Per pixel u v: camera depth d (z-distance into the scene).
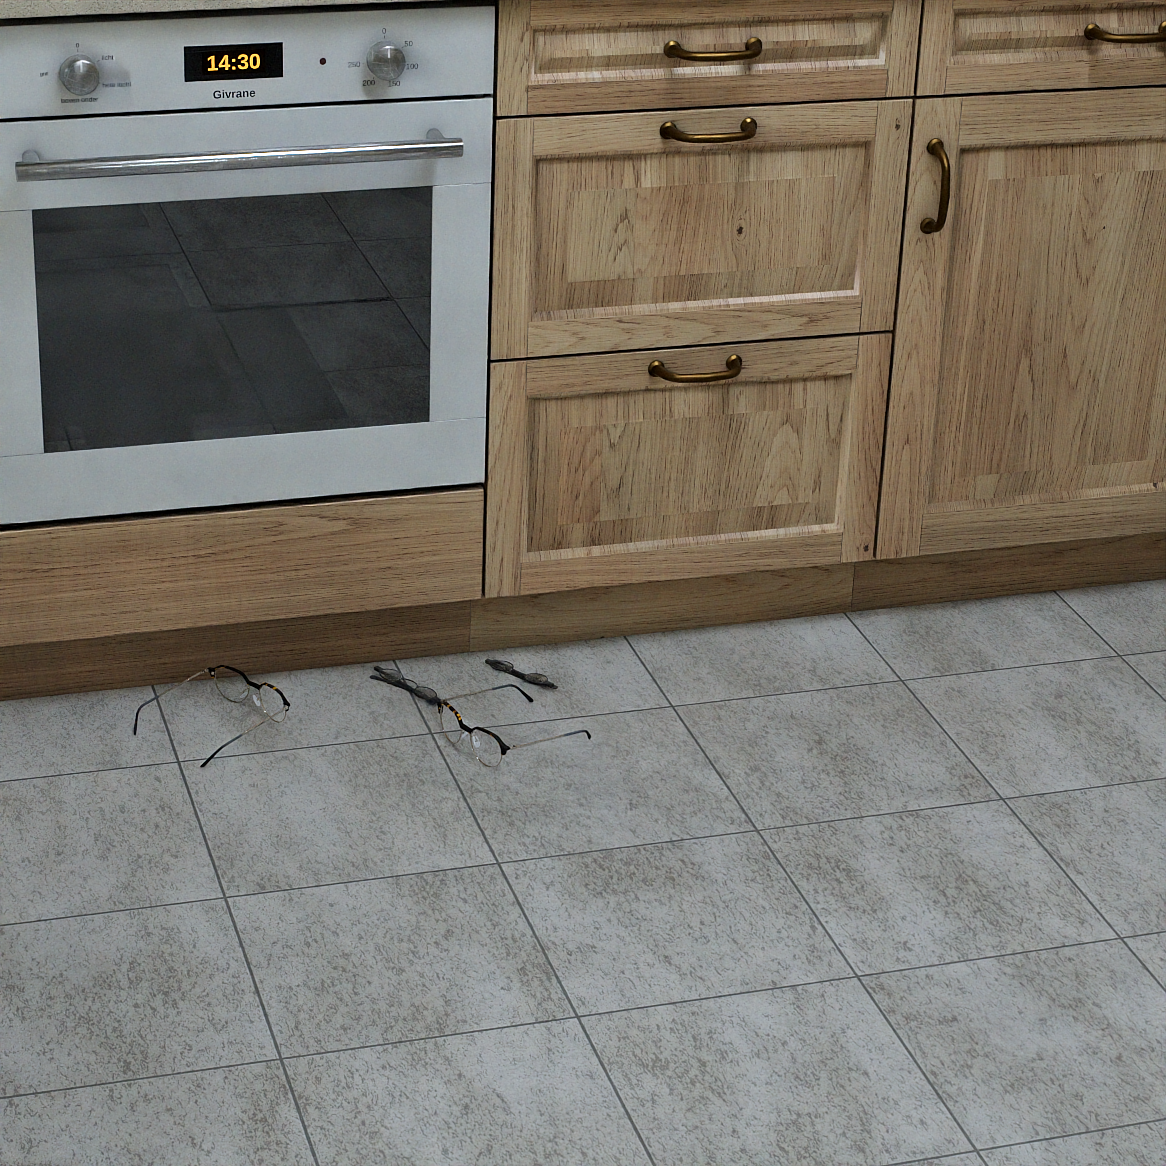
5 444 3.176
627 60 3.204
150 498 3.257
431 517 3.377
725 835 3.156
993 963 2.938
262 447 3.270
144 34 3.021
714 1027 2.814
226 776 3.237
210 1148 2.607
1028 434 3.577
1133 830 3.197
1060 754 3.354
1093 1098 2.726
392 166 3.169
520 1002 2.842
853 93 3.299
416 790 3.223
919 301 3.445
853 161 3.344
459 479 3.363
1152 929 3.008
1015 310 3.492
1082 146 3.428
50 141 3.041
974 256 3.444
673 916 2.999
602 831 3.155
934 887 3.071
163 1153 2.597
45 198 3.067
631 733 3.365
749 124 3.263
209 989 2.843
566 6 3.150
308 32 3.073
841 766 3.309
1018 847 3.154
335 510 3.335
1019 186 3.418
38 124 3.030
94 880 3.023
